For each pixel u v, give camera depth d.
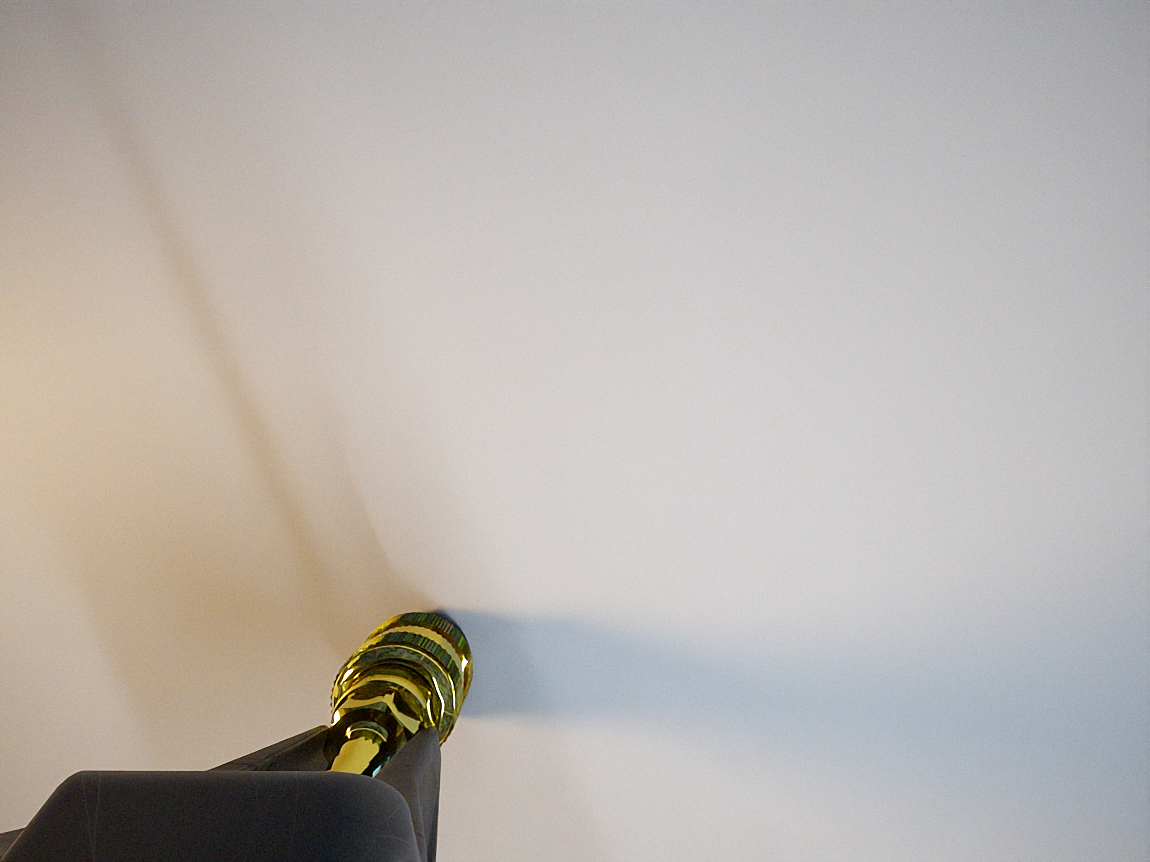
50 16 0.155
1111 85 0.158
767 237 0.159
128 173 0.157
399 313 0.160
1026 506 0.163
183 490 0.162
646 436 0.162
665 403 0.161
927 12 0.156
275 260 0.159
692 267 0.159
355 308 0.159
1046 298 0.160
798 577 0.164
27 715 0.165
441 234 0.159
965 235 0.159
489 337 0.160
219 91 0.156
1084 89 0.158
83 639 0.164
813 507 0.163
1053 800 0.168
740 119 0.157
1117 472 0.163
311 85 0.156
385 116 0.157
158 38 0.155
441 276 0.159
